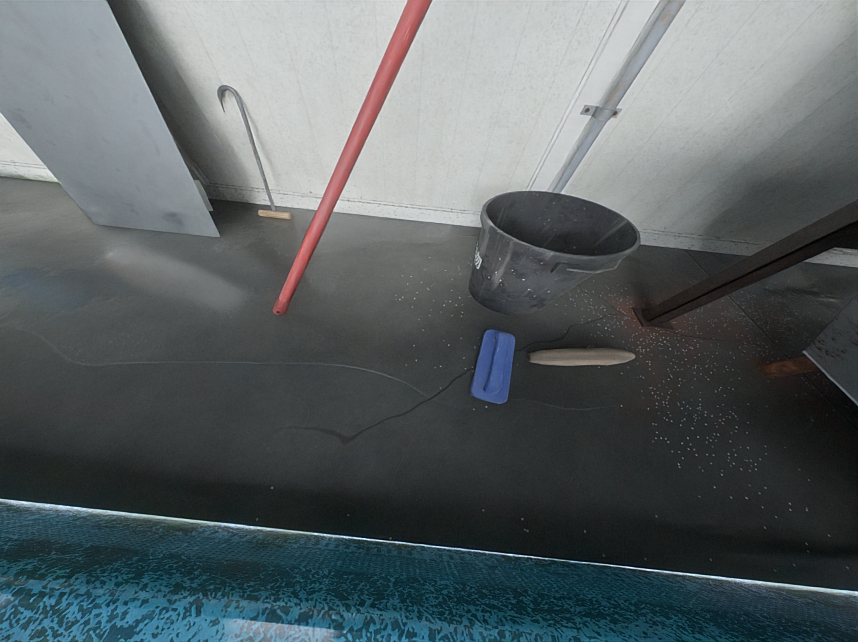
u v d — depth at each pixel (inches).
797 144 25.29
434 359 22.09
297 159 31.75
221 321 23.18
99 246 28.91
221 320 23.26
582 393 20.92
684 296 23.44
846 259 36.55
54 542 10.44
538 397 20.41
